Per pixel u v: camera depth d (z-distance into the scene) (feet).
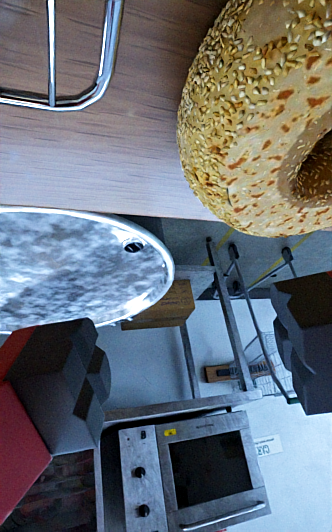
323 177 0.424
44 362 0.169
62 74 0.362
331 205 0.441
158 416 4.506
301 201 0.420
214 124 0.310
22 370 0.166
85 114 0.409
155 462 4.248
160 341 7.232
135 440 4.299
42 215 1.449
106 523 4.895
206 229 6.026
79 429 0.178
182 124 0.347
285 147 0.331
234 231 6.246
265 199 0.400
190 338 7.511
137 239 1.722
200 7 0.329
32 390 0.165
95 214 1.415
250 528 5.988
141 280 2.165
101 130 0.433
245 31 0.266
